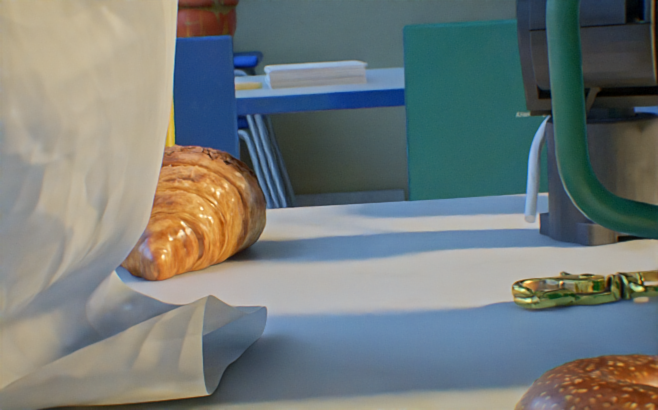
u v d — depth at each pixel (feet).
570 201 2.439
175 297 2.178
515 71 6.829
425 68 6.837
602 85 2.389
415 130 6.945
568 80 1.657
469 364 1.679
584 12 2.318
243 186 2.475
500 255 2.375
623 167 2.402
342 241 2.608
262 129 12.292
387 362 1.710
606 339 1.761
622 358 1.277
